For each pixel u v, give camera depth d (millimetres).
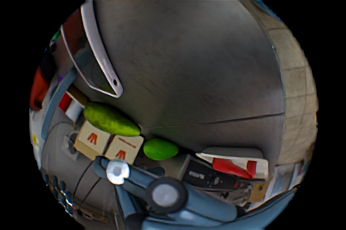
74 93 224
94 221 175
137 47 63
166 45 55
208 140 165
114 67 92
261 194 618
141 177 58
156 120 177
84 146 236
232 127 104
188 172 245
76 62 85
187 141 215
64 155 307
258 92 55
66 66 131
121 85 116
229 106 80
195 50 52
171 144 257
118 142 309
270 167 178
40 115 197
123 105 180
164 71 76
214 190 313
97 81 111
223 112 90
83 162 380
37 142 142
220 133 127
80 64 87
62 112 333
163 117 154
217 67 56
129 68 86
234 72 53
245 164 218
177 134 199
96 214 225
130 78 100
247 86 56
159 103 123
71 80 123
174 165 264
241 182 540
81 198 288
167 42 53
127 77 100
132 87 114
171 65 69
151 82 94
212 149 169
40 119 196
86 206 260
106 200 396
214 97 79
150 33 50
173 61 65
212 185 302
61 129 321
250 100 64
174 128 176
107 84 107
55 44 54
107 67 82
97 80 108
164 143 254
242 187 570
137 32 51
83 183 342
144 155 408
